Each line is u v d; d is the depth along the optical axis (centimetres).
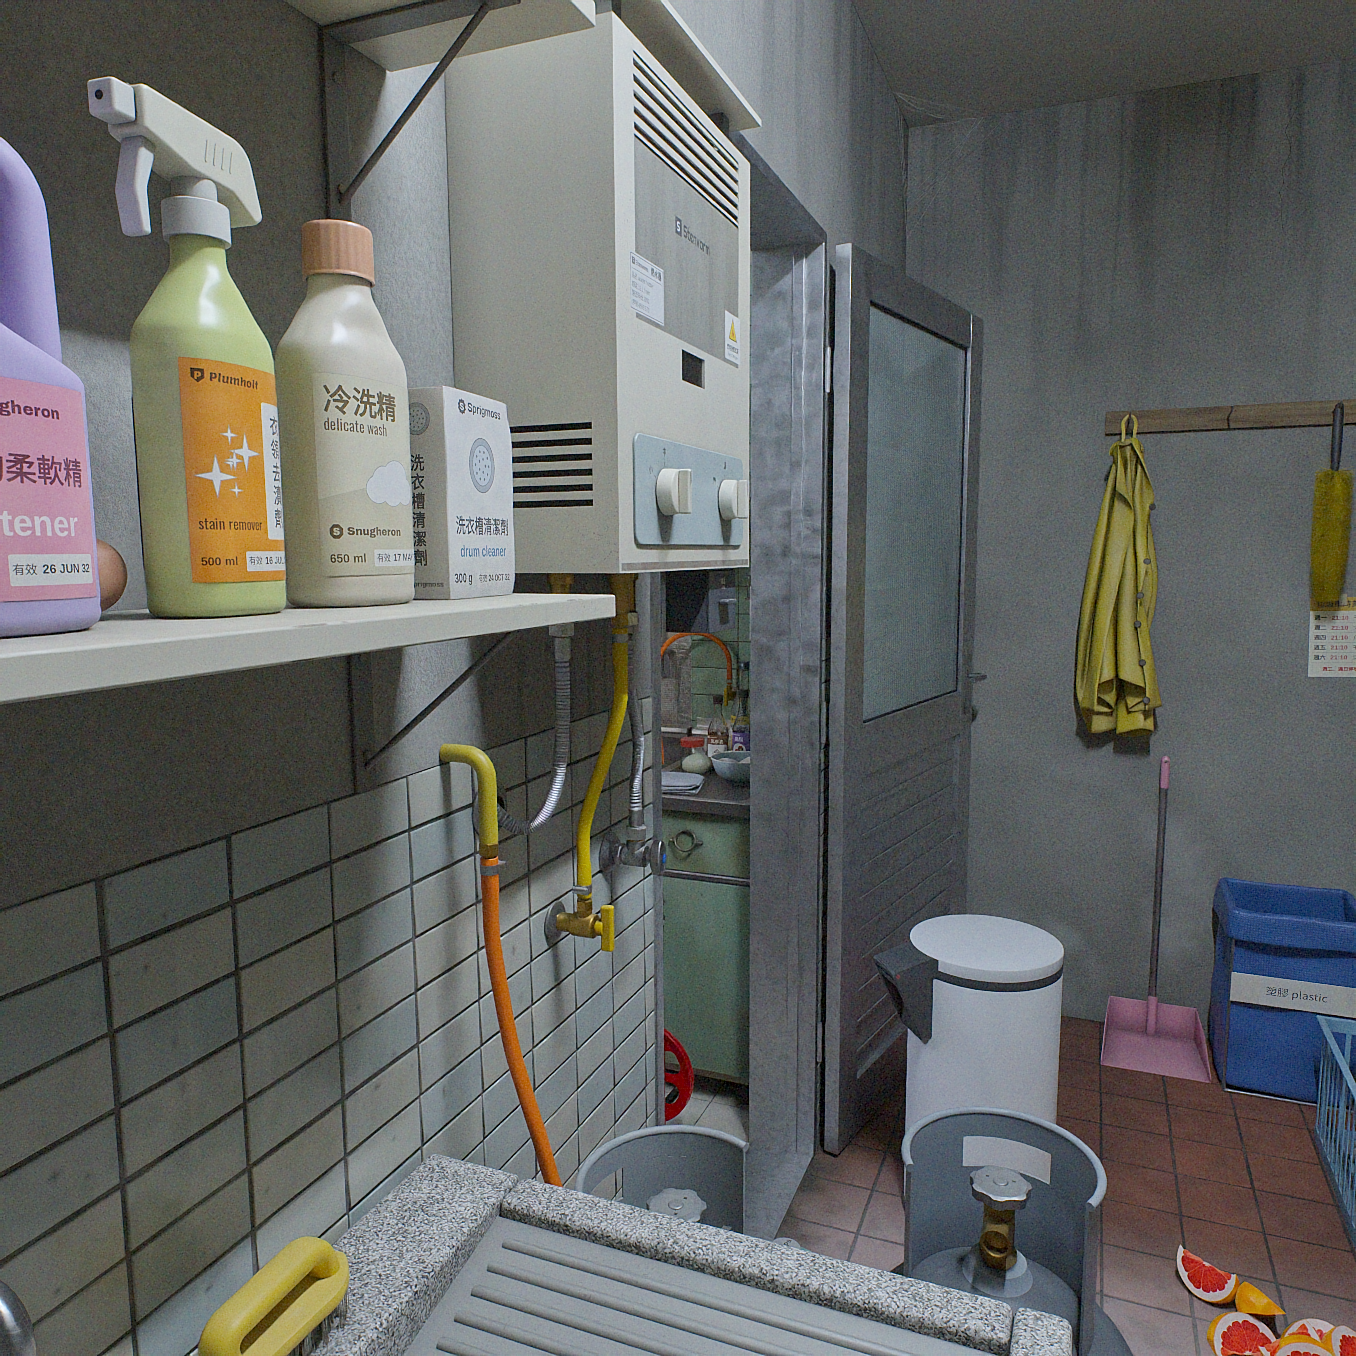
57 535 43.1
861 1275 76.8
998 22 234.3
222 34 67.6
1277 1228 209.7
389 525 65.5
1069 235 280.4
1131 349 278.0
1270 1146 238.4
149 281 63.2
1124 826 293.0
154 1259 66.5
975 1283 108.7
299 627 48.7
